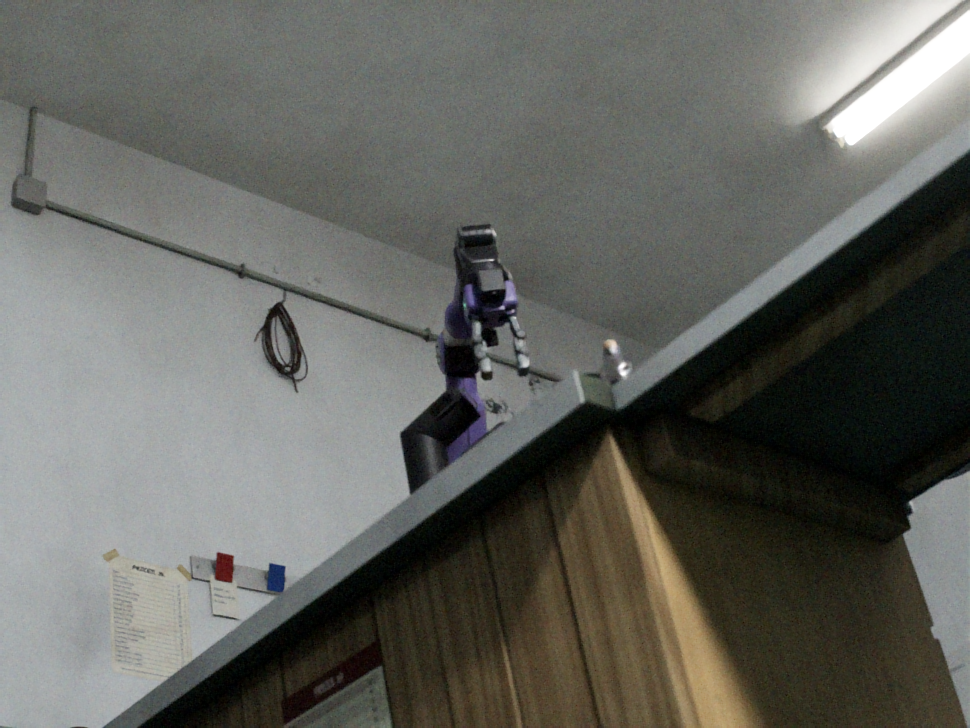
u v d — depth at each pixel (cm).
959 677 452.1
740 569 131.3
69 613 274.1
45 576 275.0
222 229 377.6
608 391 129.7
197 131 369.7
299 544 332.2
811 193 446.5
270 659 164.4
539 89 382.6
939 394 139.3
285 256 390.4
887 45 391.3
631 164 417.7
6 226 320.7
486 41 363.0
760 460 137.7
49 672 262.4
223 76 354.5
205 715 173.5
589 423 129.7
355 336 392.3
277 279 379.3
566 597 127.6
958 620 475.6
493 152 401.5
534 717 126.4
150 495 307.9
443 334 190.1
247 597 311.2
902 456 150.1
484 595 136.5
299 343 368.1
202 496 319.0
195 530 311.6
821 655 132.9
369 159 393.7
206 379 341.4
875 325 124.9
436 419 163.3
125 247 346.6
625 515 124.4
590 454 130.2
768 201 446.0
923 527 499.2
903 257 113.3
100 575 285.4
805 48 386.9
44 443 294.2
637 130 404.9
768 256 472.6
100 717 264.9
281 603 156.1
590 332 483.2
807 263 114.9
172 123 365.0
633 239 450.1
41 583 273.3
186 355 341.1
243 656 162.2
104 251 340.4
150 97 355.0
